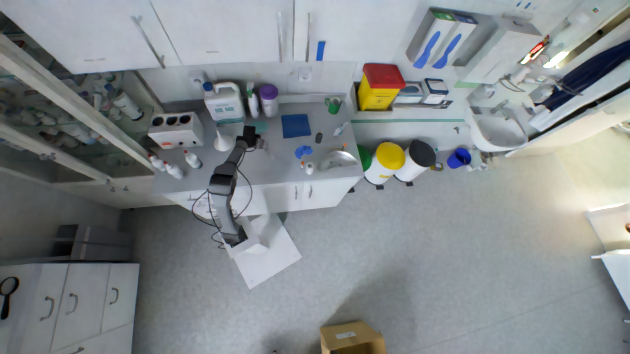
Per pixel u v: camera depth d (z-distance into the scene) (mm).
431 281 1856
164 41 579
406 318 1706
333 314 1666
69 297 962
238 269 1724
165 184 1052
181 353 1421
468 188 2322
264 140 1109
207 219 1858
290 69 1122
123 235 1594
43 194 1126
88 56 567
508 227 2178
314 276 1775
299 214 1982
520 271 1983
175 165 992
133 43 564
